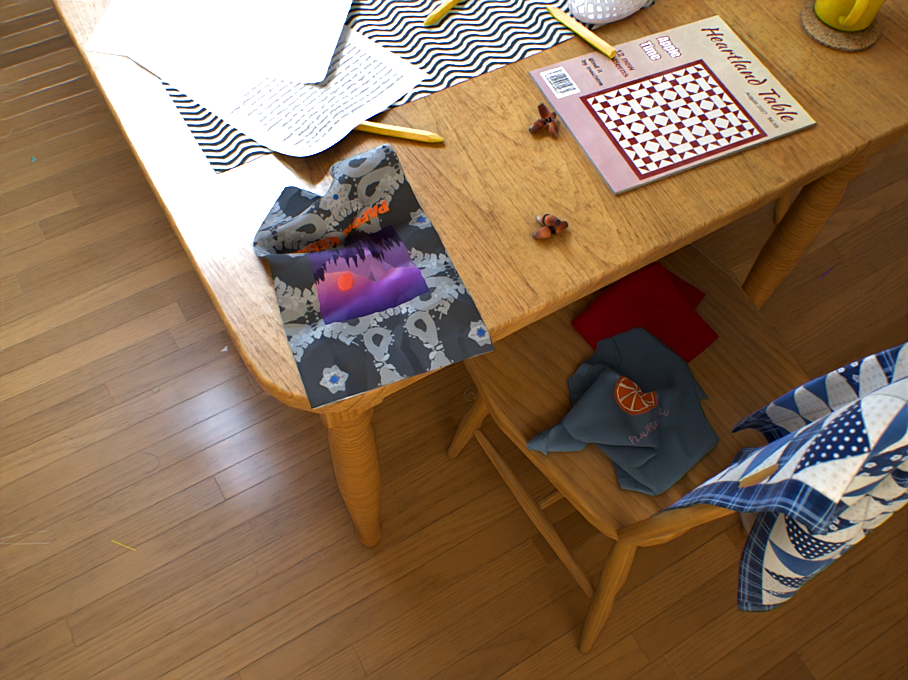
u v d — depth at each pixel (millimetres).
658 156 897
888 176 1927
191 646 1337
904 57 1004
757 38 1010
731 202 875
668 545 1457
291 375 748
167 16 981
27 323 1627
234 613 1366
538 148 902
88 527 1428
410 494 1484
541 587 1410
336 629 1361
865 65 994
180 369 1591
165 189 850
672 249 861
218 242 819
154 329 1633
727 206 872
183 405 1553
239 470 1493
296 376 748
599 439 1036
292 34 973
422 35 984
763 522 908
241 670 1322
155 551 1412
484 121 919
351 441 988
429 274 798
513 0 1024
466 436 1399
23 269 1691
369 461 1059
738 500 699
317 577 1402
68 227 1750
